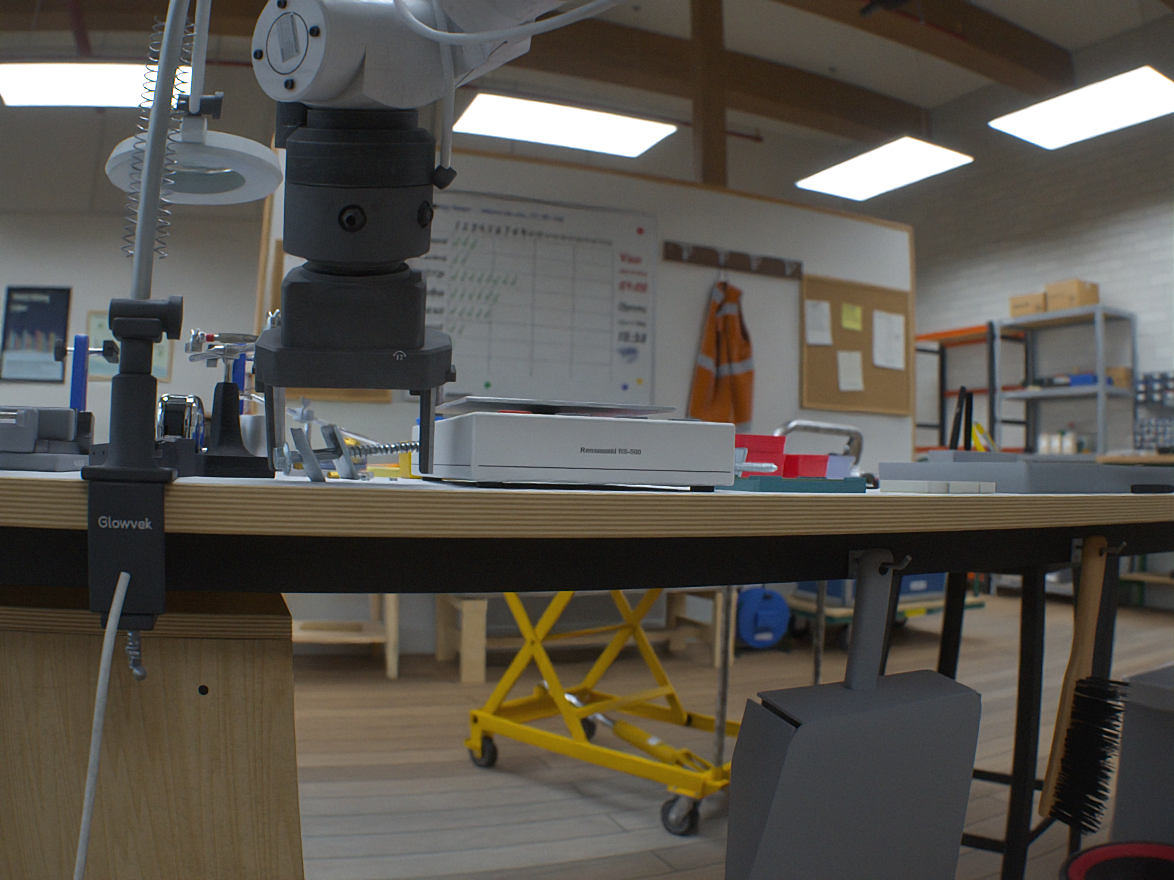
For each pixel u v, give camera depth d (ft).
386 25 1.489
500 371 12.501
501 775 7.216
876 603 2.113
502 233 12.528
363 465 3.063
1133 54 15.545
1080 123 14.450
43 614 1.652
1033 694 3.931
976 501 2.049
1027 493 2.296
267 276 11.375
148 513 1.358
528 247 12.666
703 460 1.910
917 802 2.102
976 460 3.483
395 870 5.202
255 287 19.717
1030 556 2.464
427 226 1.703
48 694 1.648
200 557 1.651
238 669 1.809
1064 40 16.781
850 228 14.817
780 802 1.928
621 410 2.161
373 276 1.672
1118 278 16.576
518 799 6.656
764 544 2.108
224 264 19.444
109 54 18.242
